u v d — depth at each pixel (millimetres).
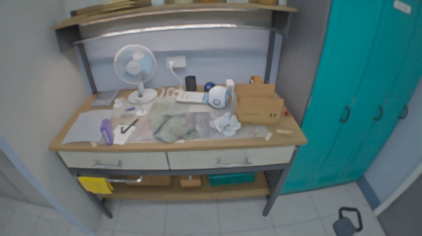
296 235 1162
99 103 1062
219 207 1394
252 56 1173
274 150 847
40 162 742
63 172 919
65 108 981
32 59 687
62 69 938
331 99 859
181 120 942
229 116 927
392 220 974
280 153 863
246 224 1269
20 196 1147
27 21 609
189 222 1290
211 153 834
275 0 796
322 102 868
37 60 723
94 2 890
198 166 884
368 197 1283
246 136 847
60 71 920
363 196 1342
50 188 788
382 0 545
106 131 754
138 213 1331
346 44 684
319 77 782
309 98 863
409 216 827
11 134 572
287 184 1298
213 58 1172
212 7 787
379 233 1036
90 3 889
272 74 1255
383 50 690
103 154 813
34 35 675
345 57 721
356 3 571
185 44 1106
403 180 938
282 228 1220
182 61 1136
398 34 632
